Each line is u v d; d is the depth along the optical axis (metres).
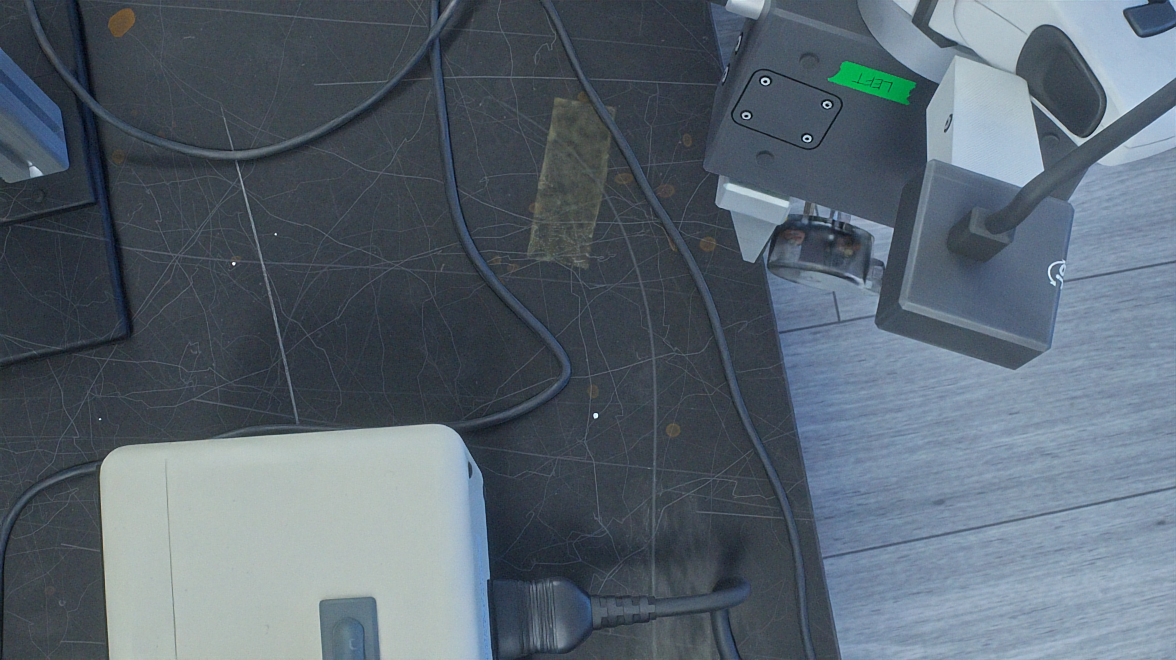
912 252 0.440
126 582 0.551
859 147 0.571
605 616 0.657
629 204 0.737
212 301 0.730
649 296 0.731
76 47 0.732
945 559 1.452
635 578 0.715
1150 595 1.448
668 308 0.730
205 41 0.746
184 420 0.722
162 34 0.746
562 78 0.744
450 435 0.562
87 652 0.708
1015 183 0.453
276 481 0.555
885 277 0.458
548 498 0.719
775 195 0.601
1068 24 0.474
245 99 0.742
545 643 0.652
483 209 0.736
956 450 1.465
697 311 0.730
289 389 0.725
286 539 0.553
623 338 0.728
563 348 0.728
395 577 0.551
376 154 0.739
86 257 0.719
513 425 0.723
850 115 0.562
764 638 0.711
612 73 0.745
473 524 0.581
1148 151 0.482
